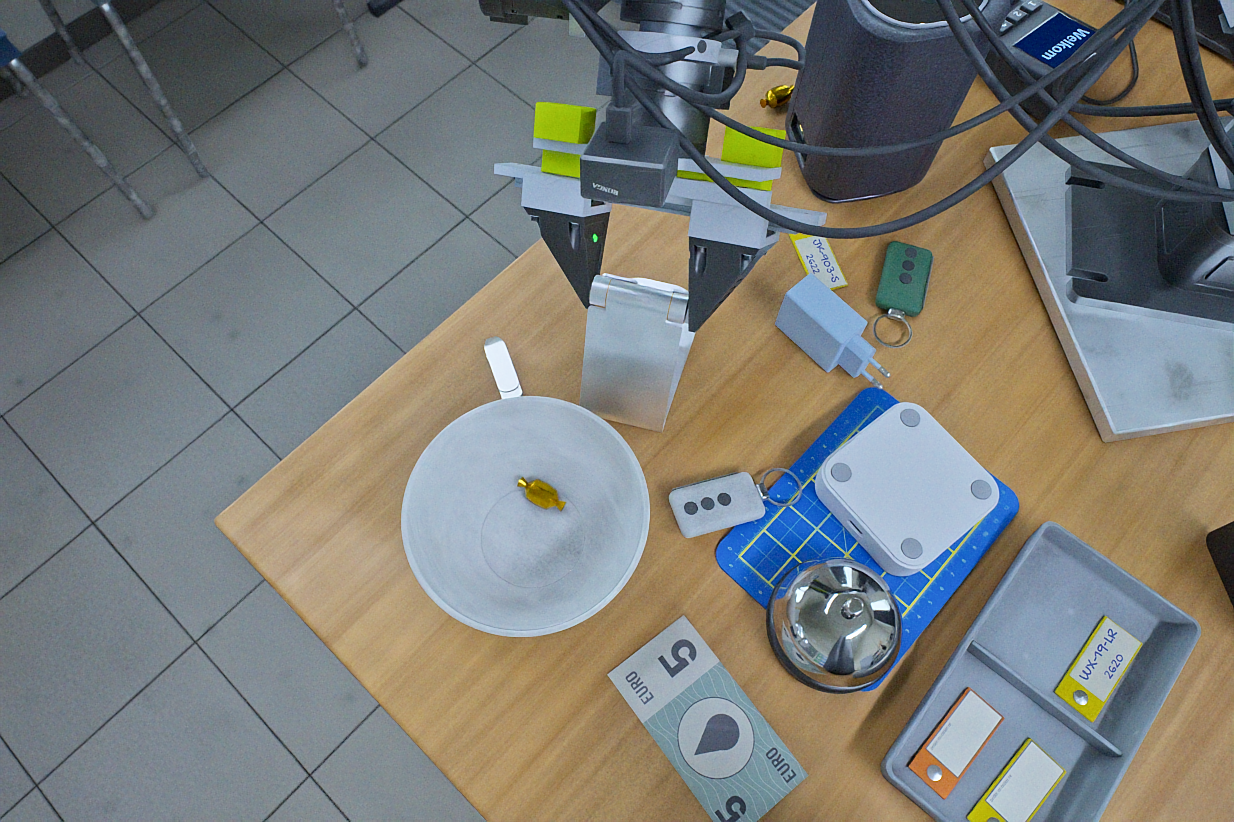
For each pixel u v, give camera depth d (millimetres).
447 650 563
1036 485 612
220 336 1730
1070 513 604
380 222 1845
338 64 2025
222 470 1615
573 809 526
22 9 1886
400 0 2102
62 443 1635
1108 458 621
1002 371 649
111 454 1627
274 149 1922
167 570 1538
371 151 1922
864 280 680
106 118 1953
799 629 529
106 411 1662
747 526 596
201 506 1586
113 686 1458
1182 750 542
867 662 522
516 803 527
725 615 574
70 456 1624
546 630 501
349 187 1881
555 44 2056
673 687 554
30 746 1419
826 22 603
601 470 579
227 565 1543
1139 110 585
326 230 1835
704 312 525
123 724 1434
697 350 654
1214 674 561
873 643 521
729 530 597
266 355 1714
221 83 1998
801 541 592
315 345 1724
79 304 1757
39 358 1707
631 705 549
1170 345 636
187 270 1792
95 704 1446
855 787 532
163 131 1941
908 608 574
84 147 1637
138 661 1474
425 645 564
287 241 1823
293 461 615
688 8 460
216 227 1836
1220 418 616
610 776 533
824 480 577
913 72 577
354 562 586
